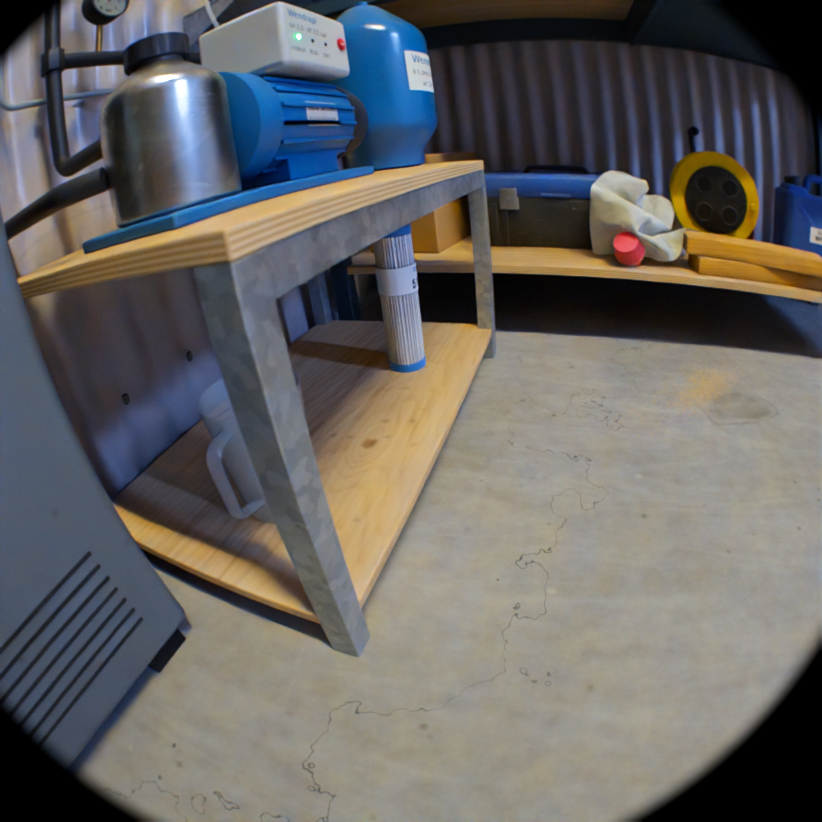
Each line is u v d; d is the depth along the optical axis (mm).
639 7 646
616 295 1182
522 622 402
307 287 1052
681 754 218
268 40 350
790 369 705
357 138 542
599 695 305
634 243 778
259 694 354
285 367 263
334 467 572
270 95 357
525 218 989
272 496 293
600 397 743
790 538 376
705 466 538
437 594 453
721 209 782
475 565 481
